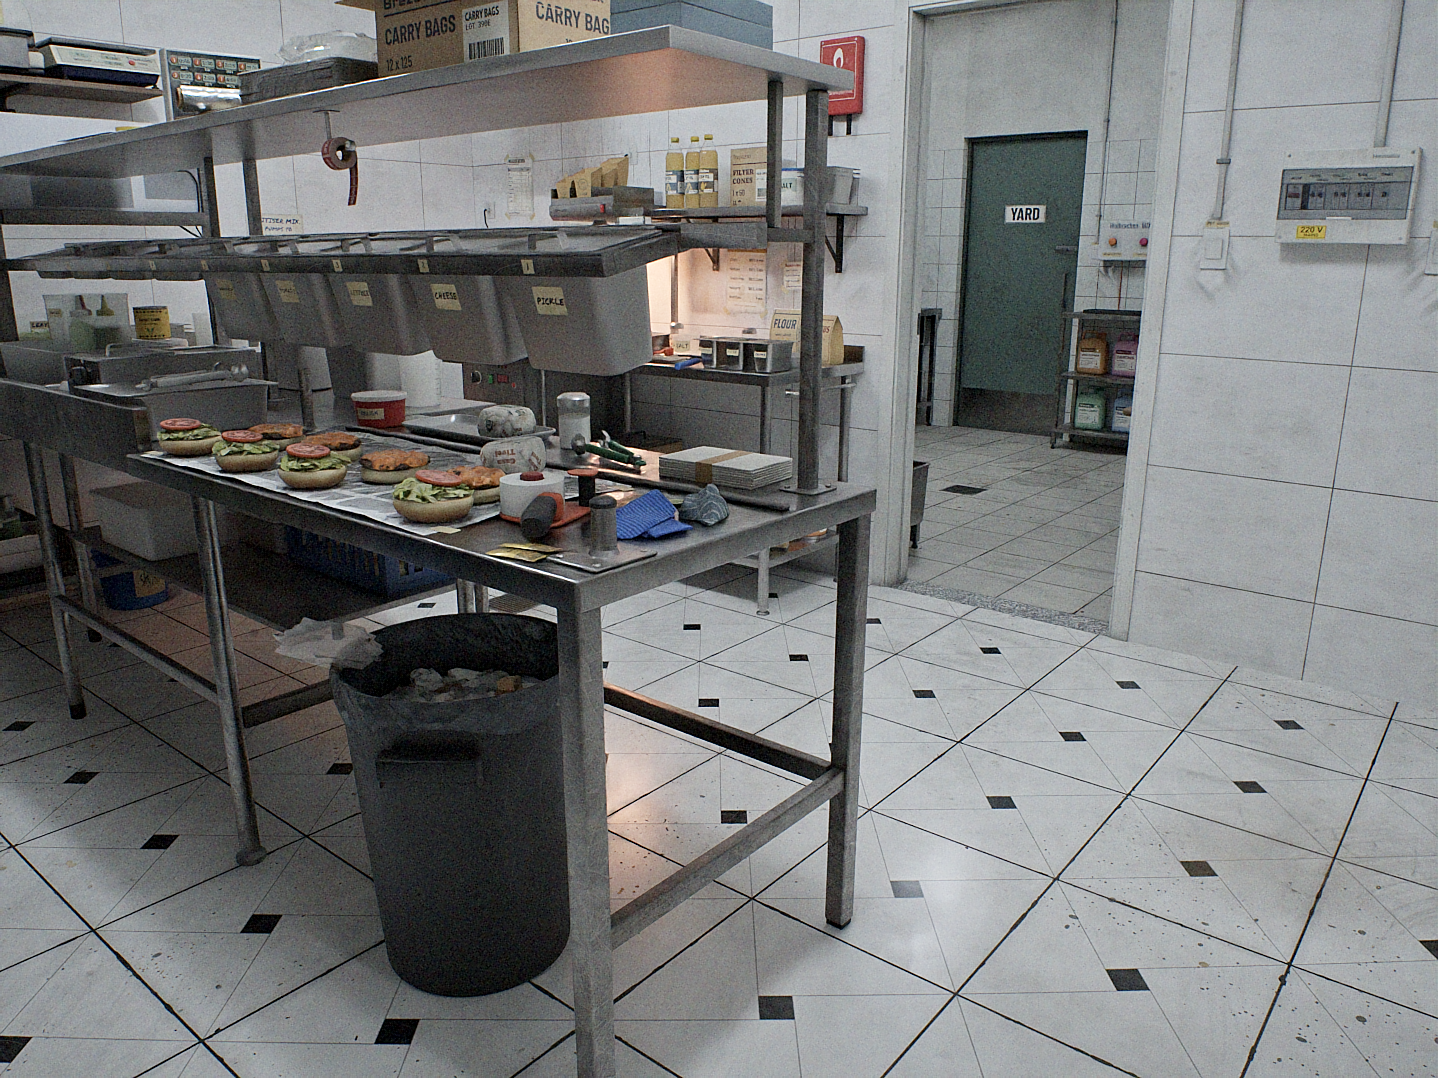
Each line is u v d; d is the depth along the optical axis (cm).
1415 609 291.2
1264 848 224.0
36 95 357.5
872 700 300.5
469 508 152.7
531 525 141.6
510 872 172.6
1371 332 284.5
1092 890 209.5
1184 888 209.9
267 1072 160.6
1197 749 270.2
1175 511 328.8
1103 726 283.7
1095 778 255.2
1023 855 222.1
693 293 434.9
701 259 428.6
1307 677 313.4
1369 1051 164.8
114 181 324.6
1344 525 298.7
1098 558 443.5
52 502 385.6
